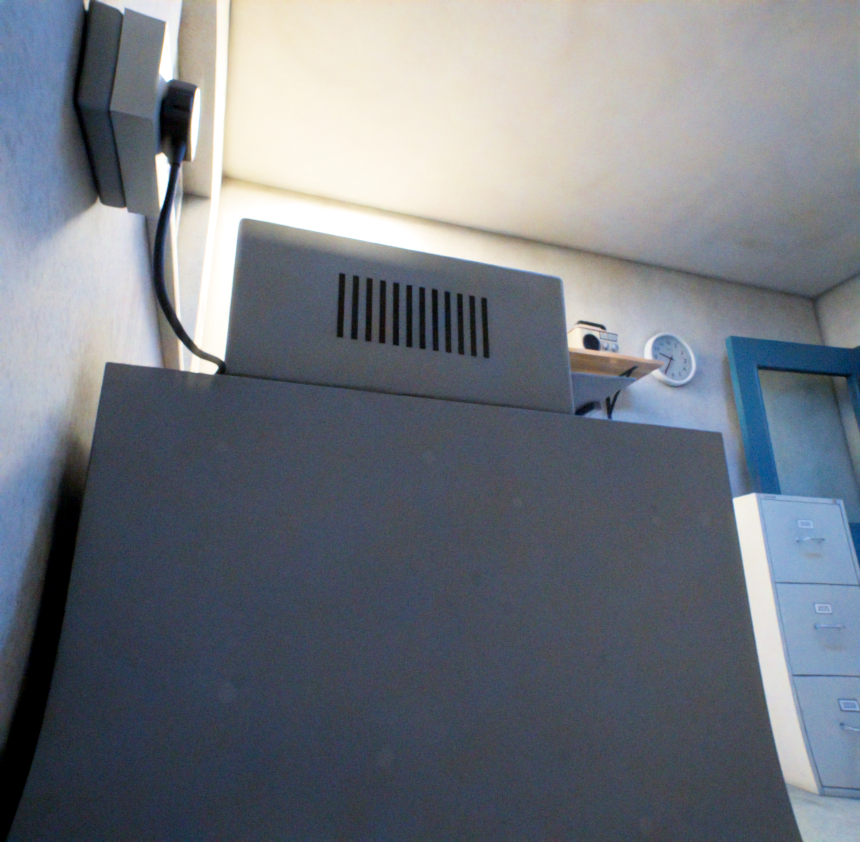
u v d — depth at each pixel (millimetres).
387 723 488
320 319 600
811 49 2312
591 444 631
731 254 3503
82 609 446
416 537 542
